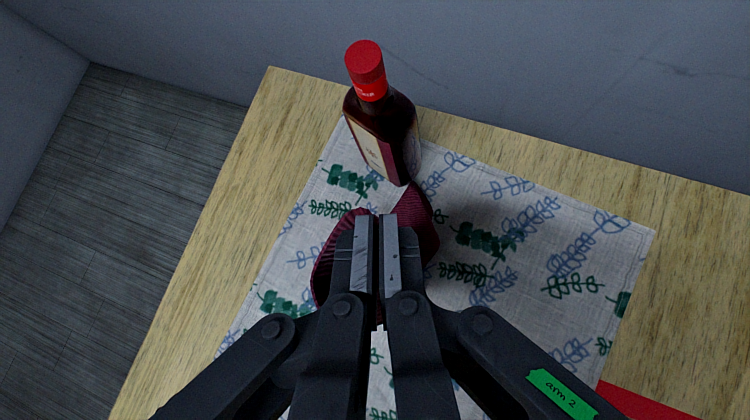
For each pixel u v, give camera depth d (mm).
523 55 534
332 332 86
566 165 320
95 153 1394
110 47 1215
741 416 262
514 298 303
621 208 305
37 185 1407
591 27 442
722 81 451
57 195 1381
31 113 1358
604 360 283
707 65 436
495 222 319
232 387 77
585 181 315
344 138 360
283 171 365
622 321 288
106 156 1382
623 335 285
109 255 1288
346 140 360
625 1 394
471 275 313
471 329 84
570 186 316
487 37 524
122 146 1380
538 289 302
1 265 1355
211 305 347
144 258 1262
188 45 955
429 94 747
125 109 1415
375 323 108
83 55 1444
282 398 93
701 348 275
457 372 90
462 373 89
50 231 1351
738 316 275
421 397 68
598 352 285
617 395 277
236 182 371
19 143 1353
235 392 77
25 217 1384
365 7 556
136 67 1337
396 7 531
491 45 537
